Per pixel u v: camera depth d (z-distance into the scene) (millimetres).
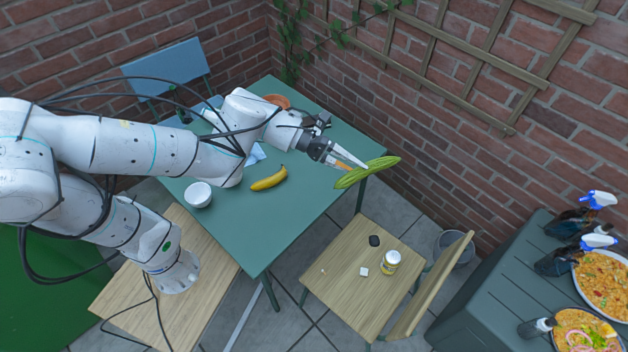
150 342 1033
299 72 2050
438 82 1335
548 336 1003
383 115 1708
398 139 1725
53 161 526
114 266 1750
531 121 1139
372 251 1327
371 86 1649
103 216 627
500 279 1106
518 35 1013
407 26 1293
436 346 1446
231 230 1088
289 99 1465
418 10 1218
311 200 1156
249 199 1159
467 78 1211
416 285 1500
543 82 1014
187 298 1111
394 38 1375
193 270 1140
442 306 1629
